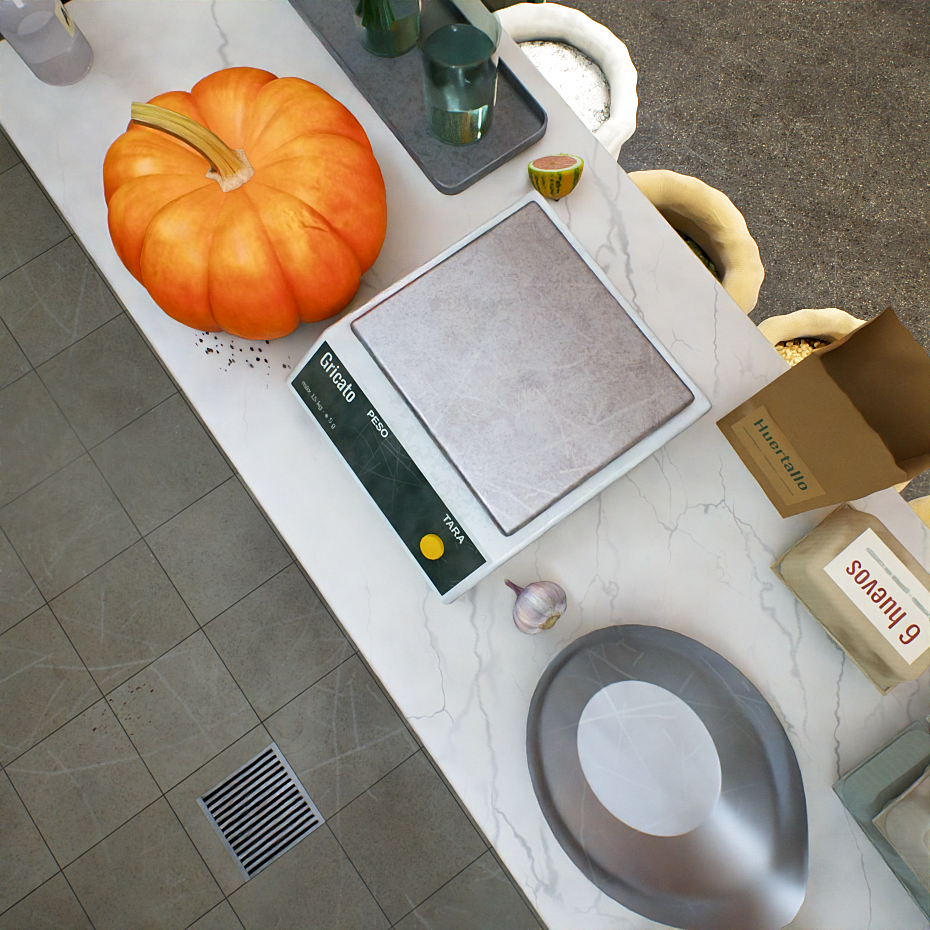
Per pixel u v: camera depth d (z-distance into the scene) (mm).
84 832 1537
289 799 1556
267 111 649
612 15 1925
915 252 1797
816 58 1901
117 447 1696
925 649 650
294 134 647
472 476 644
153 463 1689
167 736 1574
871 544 667
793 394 605
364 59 842
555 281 680
